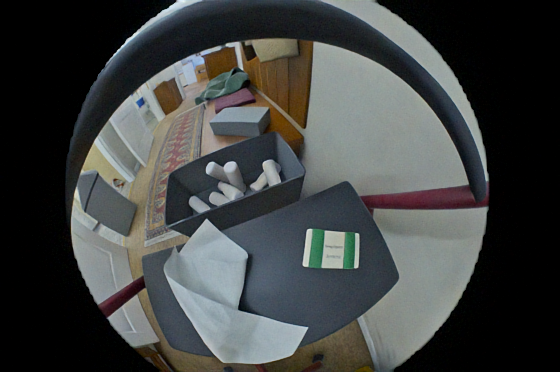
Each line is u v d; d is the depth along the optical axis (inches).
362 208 7.16
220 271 4.96
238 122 16.30
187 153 43.65
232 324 3.53
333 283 5.21
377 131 7.42
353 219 6.86
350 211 7.12
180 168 13.09
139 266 21.28
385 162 7.81
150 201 33.26
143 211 31.51
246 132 17.64
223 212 11.16
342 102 9.33
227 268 4.96
